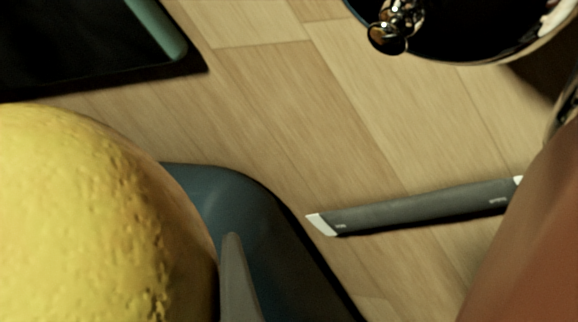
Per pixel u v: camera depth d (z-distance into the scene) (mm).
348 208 349
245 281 170
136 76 358
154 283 168
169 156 393
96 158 174
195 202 362
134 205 172
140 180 177
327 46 291
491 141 288
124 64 336
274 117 334
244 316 161
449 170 308
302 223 381
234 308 163
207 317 179
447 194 309
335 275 401
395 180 327
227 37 312
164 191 180
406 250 359
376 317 412
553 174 76
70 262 162
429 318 390
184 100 354
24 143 171
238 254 178
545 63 253
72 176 169
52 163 169
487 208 303
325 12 280
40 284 160
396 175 325
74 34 336
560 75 254
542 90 261
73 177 168
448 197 309
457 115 286
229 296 166
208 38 318
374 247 368
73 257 162
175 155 390
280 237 373
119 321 164
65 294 161
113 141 181
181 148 383
